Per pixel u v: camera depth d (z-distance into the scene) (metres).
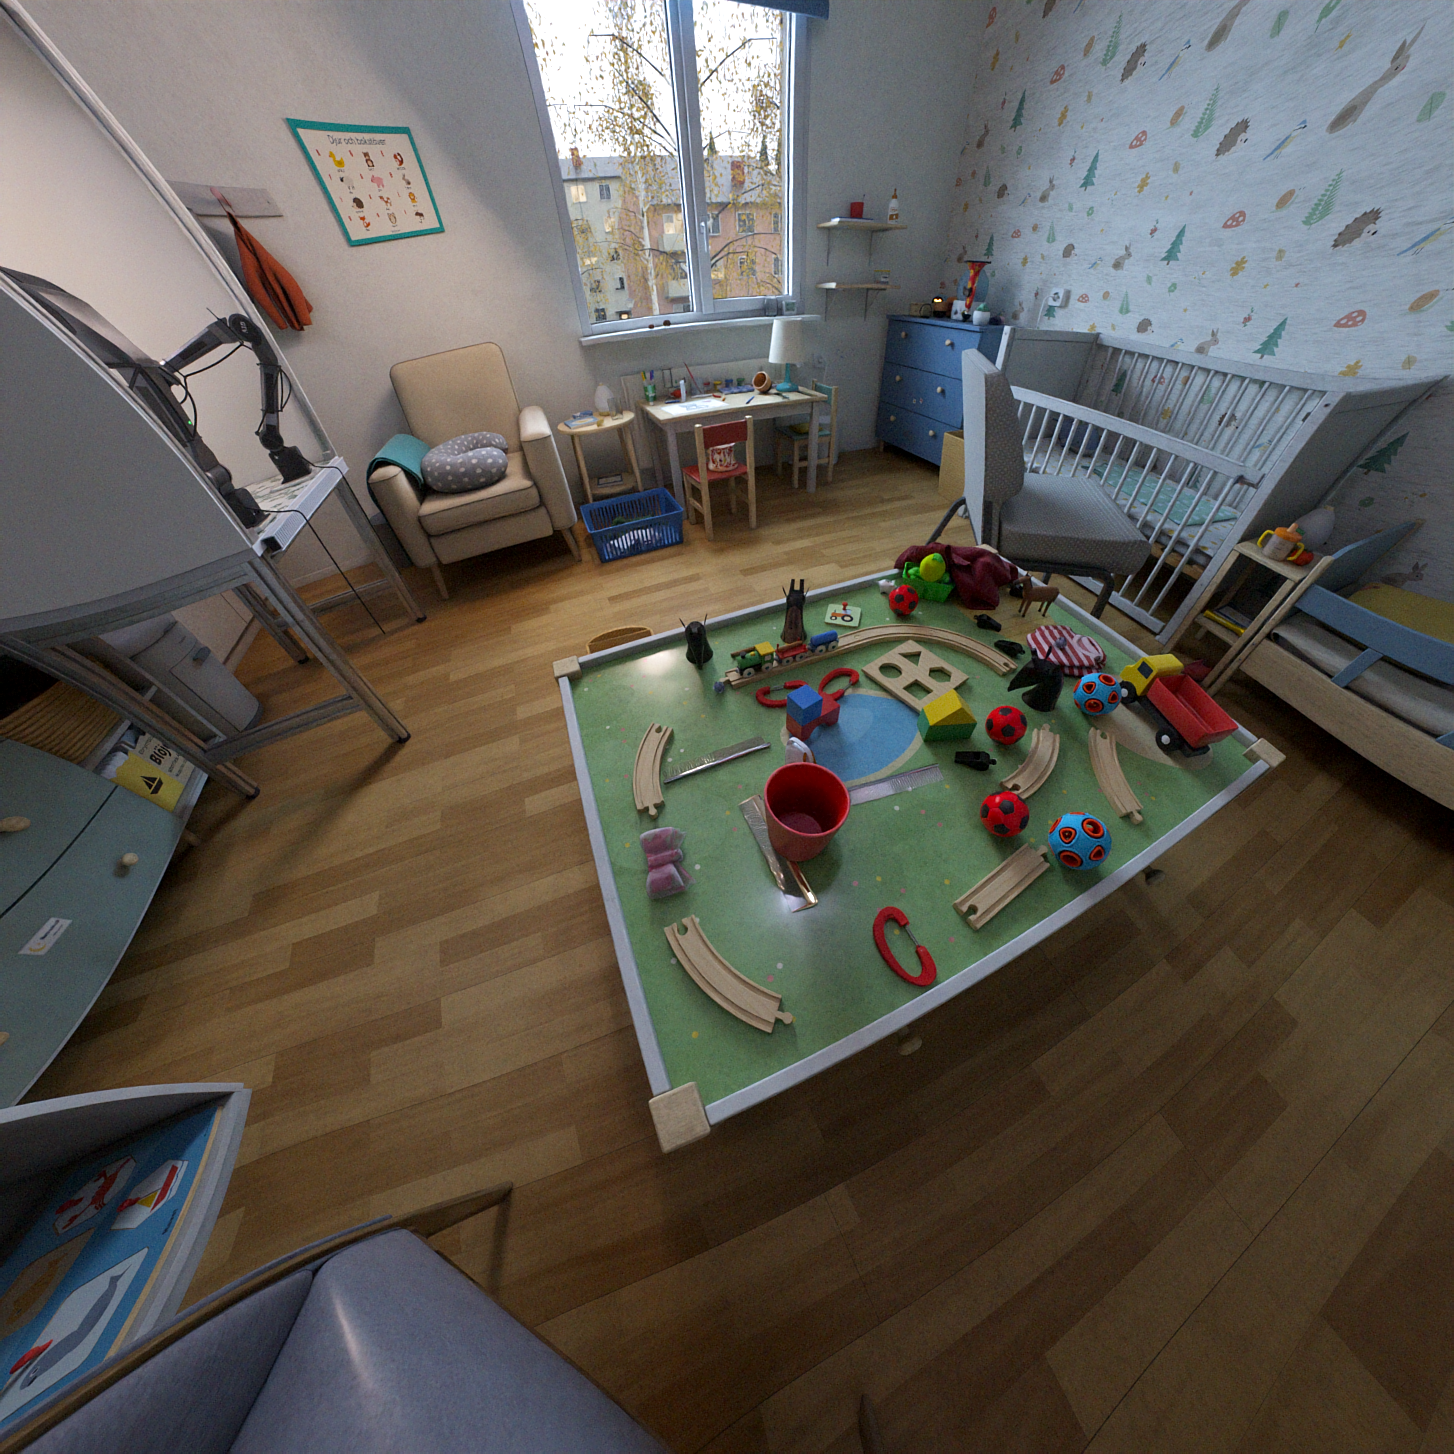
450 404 1.836
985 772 0.659
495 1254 0.590
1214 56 1.192
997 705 0.748
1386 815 1.007
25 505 0.626
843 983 0.481
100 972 0.770
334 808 1.206
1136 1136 0.651
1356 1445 0.462
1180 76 1.249
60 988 0.717
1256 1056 0.701
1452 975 0.755
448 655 1.668
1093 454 1.912
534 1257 0.590
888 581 0.964
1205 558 1.336
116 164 0.821
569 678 0.829
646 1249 0.602
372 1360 0.295
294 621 0.984
